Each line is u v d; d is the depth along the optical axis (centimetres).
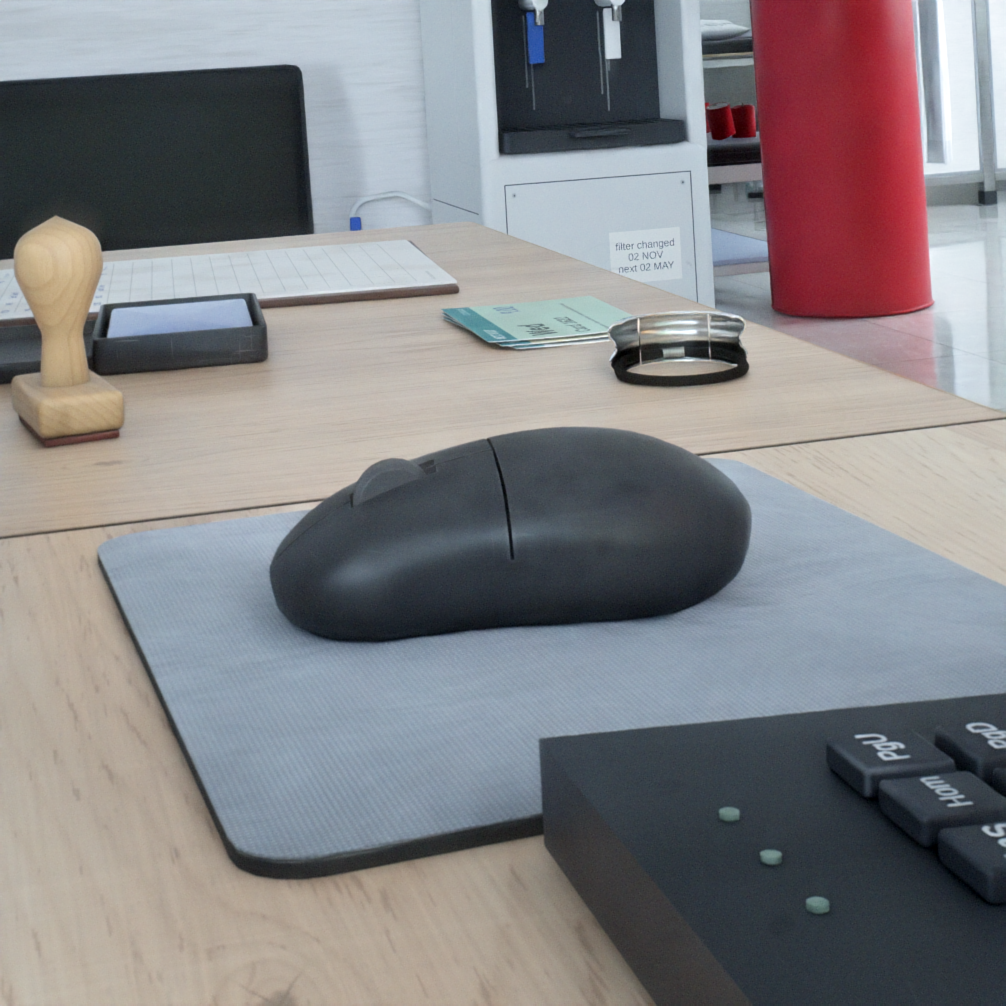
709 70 959.9
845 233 537.6
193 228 272.1
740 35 964.4
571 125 271.1
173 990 28.9
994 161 804.3
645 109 275.8
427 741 37.3
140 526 56.4
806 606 44.3
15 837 34.8
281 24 289.6
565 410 69.7
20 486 62.4
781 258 550.4
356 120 292.5
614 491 43.6
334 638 43.5
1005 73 806.1
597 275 105.0
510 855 32.9
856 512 53.7
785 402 69.0
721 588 44.5
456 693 39.8
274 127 276.8
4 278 113.7
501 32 270.3
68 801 36.3
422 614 42.8
